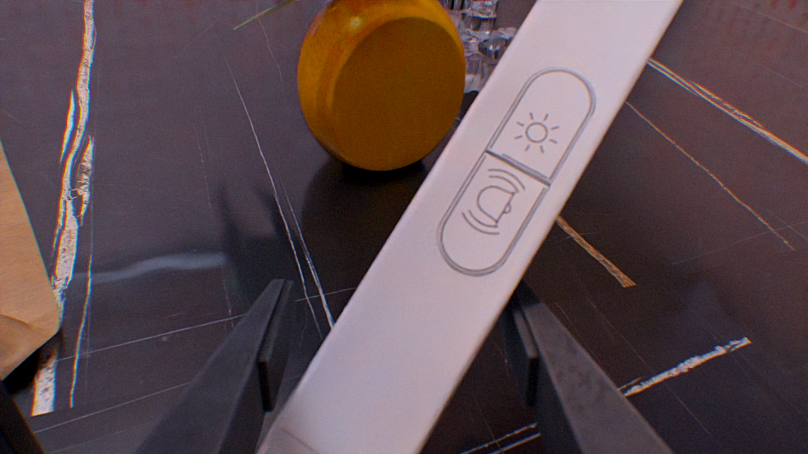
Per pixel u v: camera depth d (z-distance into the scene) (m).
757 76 0.569
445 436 0.242
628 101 0.503
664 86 0.533
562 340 0.113
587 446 0.087
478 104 0.127
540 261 0.332
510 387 0.263
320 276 0.309
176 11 0.584
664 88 0.530
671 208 0.383
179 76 0.475
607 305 0.308
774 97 0.533
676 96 0.518
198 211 0.343
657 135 0.459
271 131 0.419
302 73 0.342
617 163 0.422
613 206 0.379
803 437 0.255
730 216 0.381
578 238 0.351
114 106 0.429
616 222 0.366
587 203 0.380
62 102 0.428
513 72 0.128
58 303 0.281
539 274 0.323
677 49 0.609
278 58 0.516
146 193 0.352
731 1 0.759
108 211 0.337
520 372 0.118
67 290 0.288
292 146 0.406
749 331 0.302
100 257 0.307
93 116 0.416
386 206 0.361
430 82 0.352
